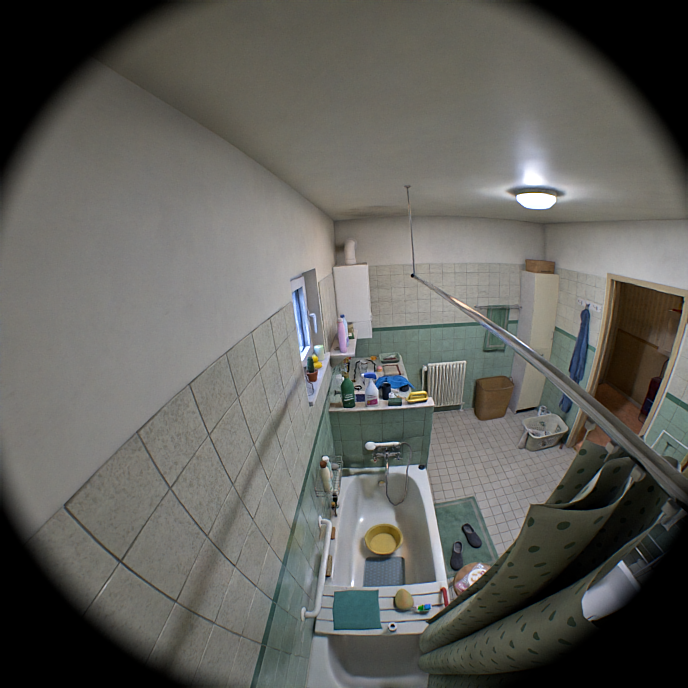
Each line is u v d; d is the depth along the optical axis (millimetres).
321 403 1577
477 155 724
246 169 652
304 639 617
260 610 429
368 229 2764
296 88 345
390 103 428
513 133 491
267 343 816
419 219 2679
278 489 759
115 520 188
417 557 1407
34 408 130
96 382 221
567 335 2343
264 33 184
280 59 248
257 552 524
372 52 250
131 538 200
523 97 310
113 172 216
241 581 408
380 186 1290
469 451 2620
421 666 452
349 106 440
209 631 244
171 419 354
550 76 221
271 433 777
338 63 278
